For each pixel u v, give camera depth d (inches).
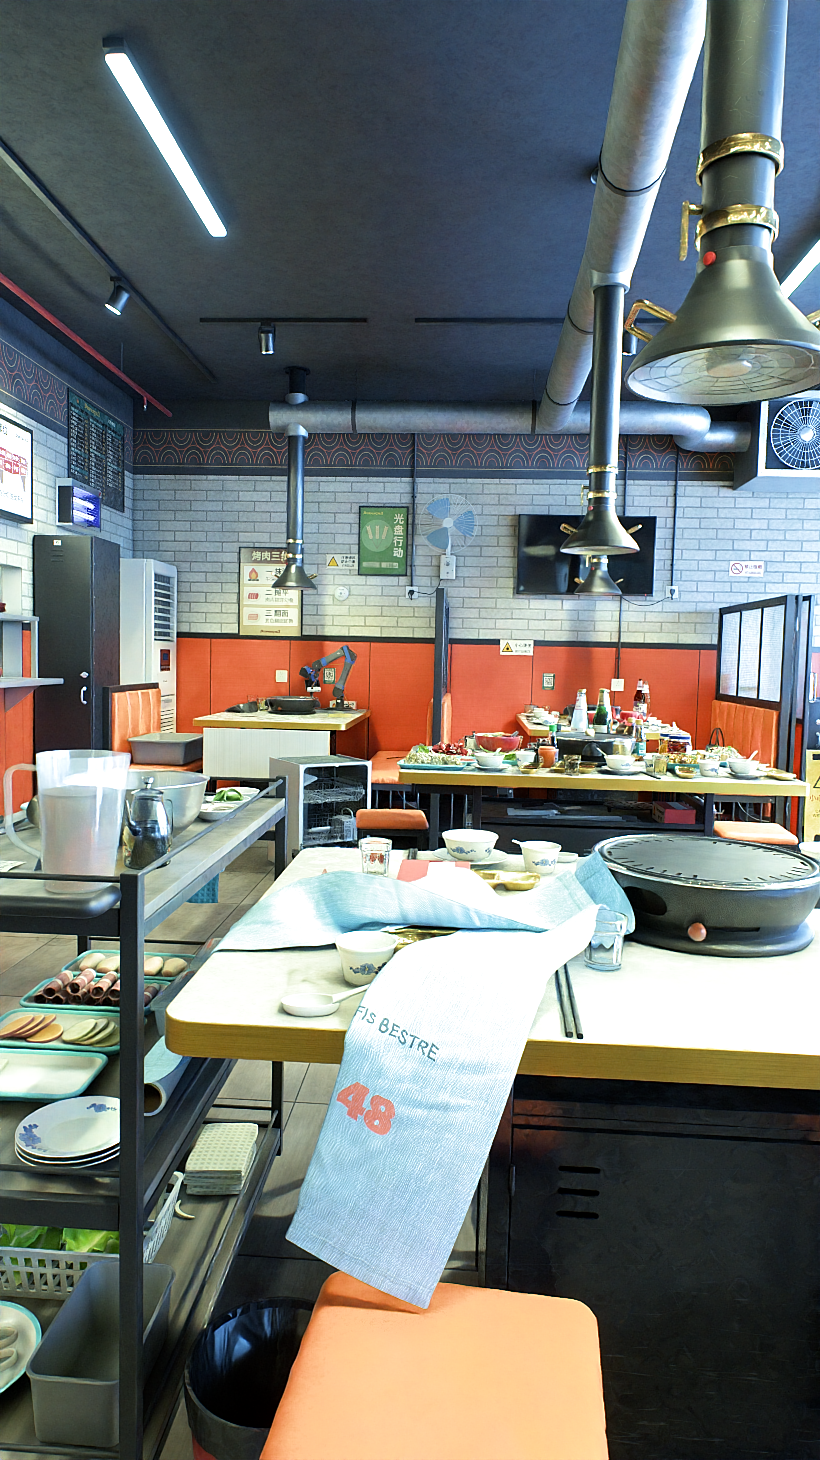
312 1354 36.75
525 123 123.45
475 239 158.11
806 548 254.89
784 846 150.90
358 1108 38.62
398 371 232.75
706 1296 47.27
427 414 227.60
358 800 195.95
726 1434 47.72
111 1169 44.56
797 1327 47.07
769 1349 47.25
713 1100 49.37
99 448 241.10
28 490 197.87
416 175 137.50
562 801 151.68
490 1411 33.81
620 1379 47.89
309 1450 32.22
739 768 126.95
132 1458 42.25
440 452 259.62
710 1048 37.98
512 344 210.66
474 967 40.24
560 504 258.47
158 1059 51.74
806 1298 46.93
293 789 186.46
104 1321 52.33
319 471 262.27
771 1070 37.84
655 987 44.84
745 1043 38.49
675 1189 46.99
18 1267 54.35
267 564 264.94
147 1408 47.10
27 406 201.99
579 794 221.98
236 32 106.67
